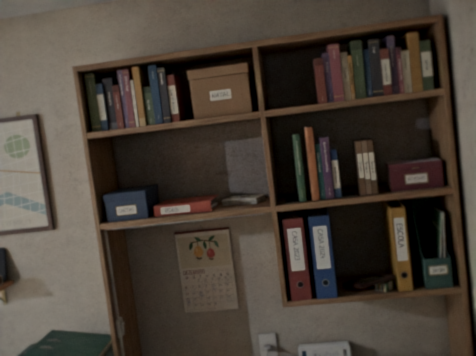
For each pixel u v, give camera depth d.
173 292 2.593
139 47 2.498
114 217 2.298
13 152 2.603
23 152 2.597
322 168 2.237
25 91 2.579
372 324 2.500
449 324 2.424
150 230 2.576
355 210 2.451
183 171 2.522
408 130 2.392
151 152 2.531
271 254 2.522
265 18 2.422
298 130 2.445
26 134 2.587
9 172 2.615
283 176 2.473
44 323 2.682
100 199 2.330
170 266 2.582
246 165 2.487
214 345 2.595
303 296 2.222
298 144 2.189
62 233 2.627
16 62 2.570
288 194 2.478
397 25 2.076
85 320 2.657
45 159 2.600
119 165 2.554
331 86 2.169
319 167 2.194
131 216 2.292
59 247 2.635
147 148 2.531
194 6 2.452
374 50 2.130
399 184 2.190
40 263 2.654
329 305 2.514
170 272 2.585
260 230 2.517
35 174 2.601
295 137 2.187
